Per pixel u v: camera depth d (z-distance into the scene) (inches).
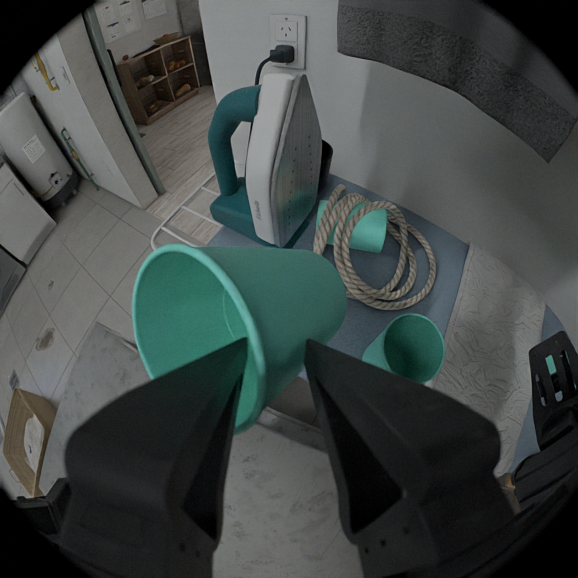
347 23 5.48
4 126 26.69
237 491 12.14
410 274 14.71
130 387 14.59
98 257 56.90
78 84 24.92
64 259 57.19
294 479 12.54
